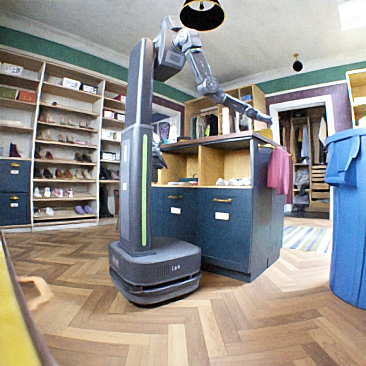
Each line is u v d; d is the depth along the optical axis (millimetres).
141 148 1024
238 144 1388
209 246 1366
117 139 3171
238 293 1081
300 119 4764
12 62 2164
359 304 767
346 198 904
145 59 1052
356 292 780
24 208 2181
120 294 1054
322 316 773
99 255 1664
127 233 1049
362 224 793
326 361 516
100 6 2251
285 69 3680
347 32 2385
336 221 967
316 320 753
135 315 866
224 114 1337
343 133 878
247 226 1186
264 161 1327
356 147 805
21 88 2370
